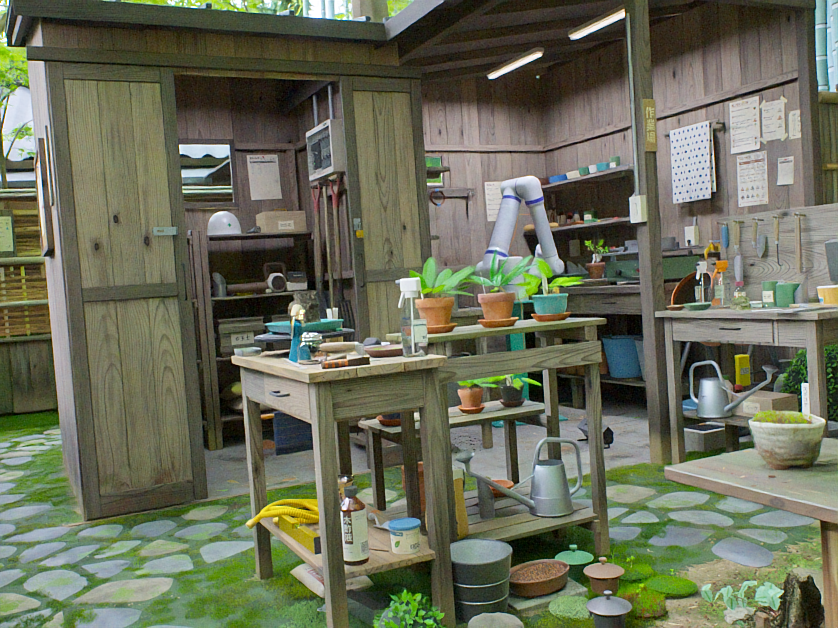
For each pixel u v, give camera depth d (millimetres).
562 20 4822
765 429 1710
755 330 3347
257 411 2694
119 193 3598
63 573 2906
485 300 2601
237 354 2682
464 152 6218
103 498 3572
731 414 3678
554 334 2795
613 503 3290
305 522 2529
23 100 11709
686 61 5132
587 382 2685
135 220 3628
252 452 2688
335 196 4781
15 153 9483
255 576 2796
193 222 5334
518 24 4682
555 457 2895
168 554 3040
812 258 3533
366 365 2102
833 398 3794
